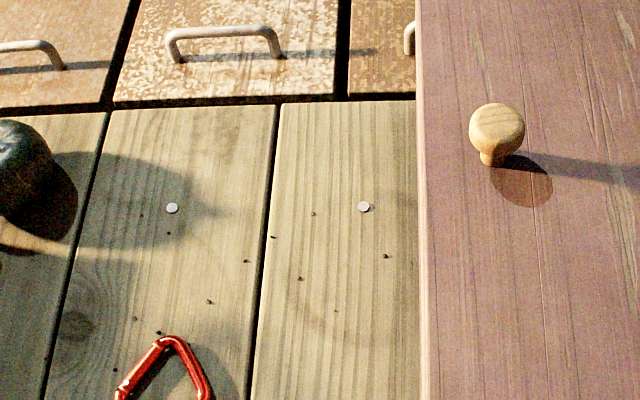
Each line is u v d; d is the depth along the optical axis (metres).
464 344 0.283
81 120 0.538
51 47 0.628
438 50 0.365
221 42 0.644
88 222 0.488
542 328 0.282
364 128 0.505
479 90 0.349
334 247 0.458
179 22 0.664
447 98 0.348
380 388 0.407
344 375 0.413
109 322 0.446
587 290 0.289
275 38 0.606
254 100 0.612
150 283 0.458
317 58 0.621
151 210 0.487
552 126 0.333
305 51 0.627
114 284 0.460
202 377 0.414
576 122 0.333
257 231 0.470
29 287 0.465
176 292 0.453
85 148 0.523
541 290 0.291
